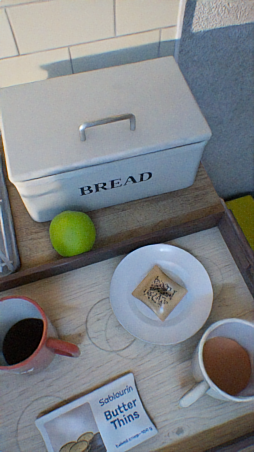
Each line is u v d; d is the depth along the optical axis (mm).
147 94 545
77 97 542
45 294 533
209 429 455
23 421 457
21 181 490
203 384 410
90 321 515
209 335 463
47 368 486
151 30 590
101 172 518
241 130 921
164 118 524
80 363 489
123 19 560
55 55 578
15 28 523
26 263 563
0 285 514
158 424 457
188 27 616
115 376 482
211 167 1033
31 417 460
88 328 511
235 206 1138
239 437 444
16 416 460
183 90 550
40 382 478
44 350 423
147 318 511
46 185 509
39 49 561
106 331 509
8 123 517
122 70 569
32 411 463
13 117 523
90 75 563
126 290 524
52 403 467
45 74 603
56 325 512
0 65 565
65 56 585
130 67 572
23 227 592
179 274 541
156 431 446
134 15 559
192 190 627
